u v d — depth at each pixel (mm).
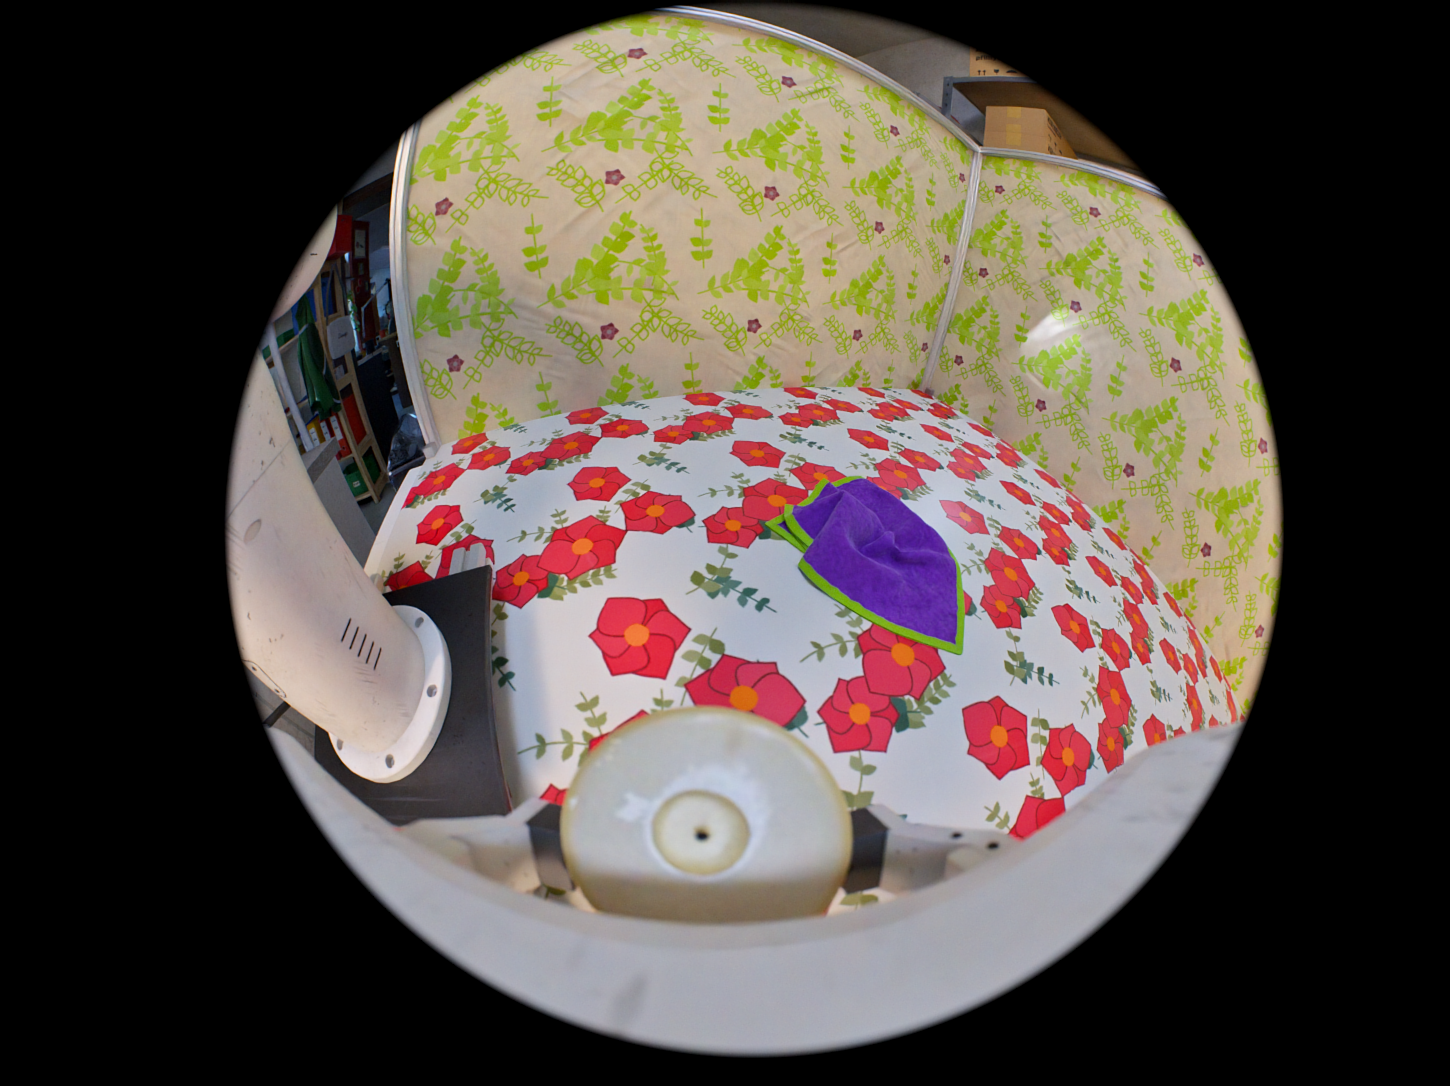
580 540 285
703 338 508
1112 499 437
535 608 226
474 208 204
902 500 392
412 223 158
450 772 99
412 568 223
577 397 474
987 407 669
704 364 541
